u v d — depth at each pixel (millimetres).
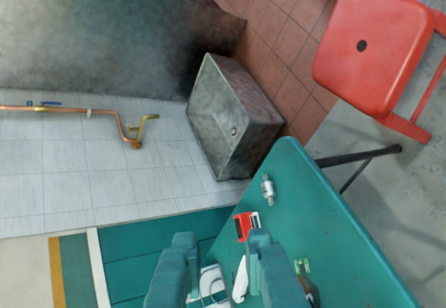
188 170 1534
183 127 1780
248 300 694
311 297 520
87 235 1024
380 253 420
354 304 447
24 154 1125
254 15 1683
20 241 898
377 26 647
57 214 1030
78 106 1474
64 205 1069
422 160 932
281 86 1513
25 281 825
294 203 559
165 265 225
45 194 1058
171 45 1625
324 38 777
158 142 1576
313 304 507
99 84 1580
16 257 858
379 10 638
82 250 990
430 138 906
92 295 904
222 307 744
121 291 950
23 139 1170
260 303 655
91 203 1134
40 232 952
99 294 901
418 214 946
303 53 1378
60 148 1239
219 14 1624
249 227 624
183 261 235
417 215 949
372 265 422
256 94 1509
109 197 1194
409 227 973
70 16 1246
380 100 649
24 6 1107
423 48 587
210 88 1827
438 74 717
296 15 1404
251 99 1436
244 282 683
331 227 487
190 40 1660
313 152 1346
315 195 515
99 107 1546
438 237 884
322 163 653
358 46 694
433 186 901
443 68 715
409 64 594
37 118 1286
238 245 724
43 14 1175
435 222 894
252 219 667
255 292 238
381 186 1067
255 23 1678
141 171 1376
